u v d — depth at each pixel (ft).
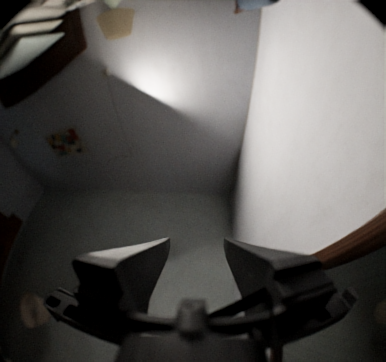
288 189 1.670
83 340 2.640
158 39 1.934
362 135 0.533
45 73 1.819
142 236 5.270
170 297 3.948
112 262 0.176
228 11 1.343
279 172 1.921
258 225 2.706
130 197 6.432
